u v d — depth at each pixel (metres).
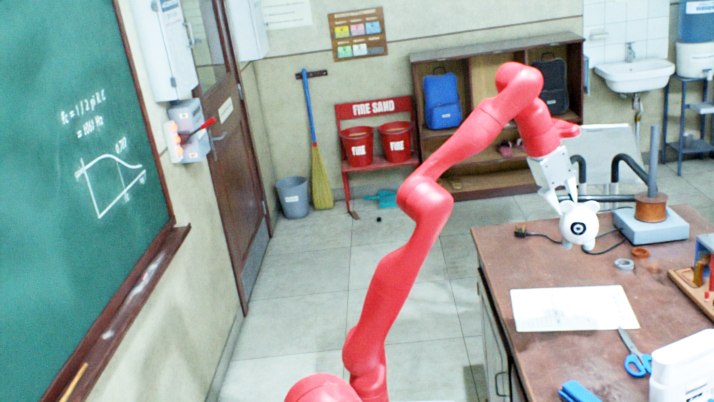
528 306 1.821
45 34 1.865
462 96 4.933
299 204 4.983
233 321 3.537
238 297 3.700
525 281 1.952
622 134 3.045
